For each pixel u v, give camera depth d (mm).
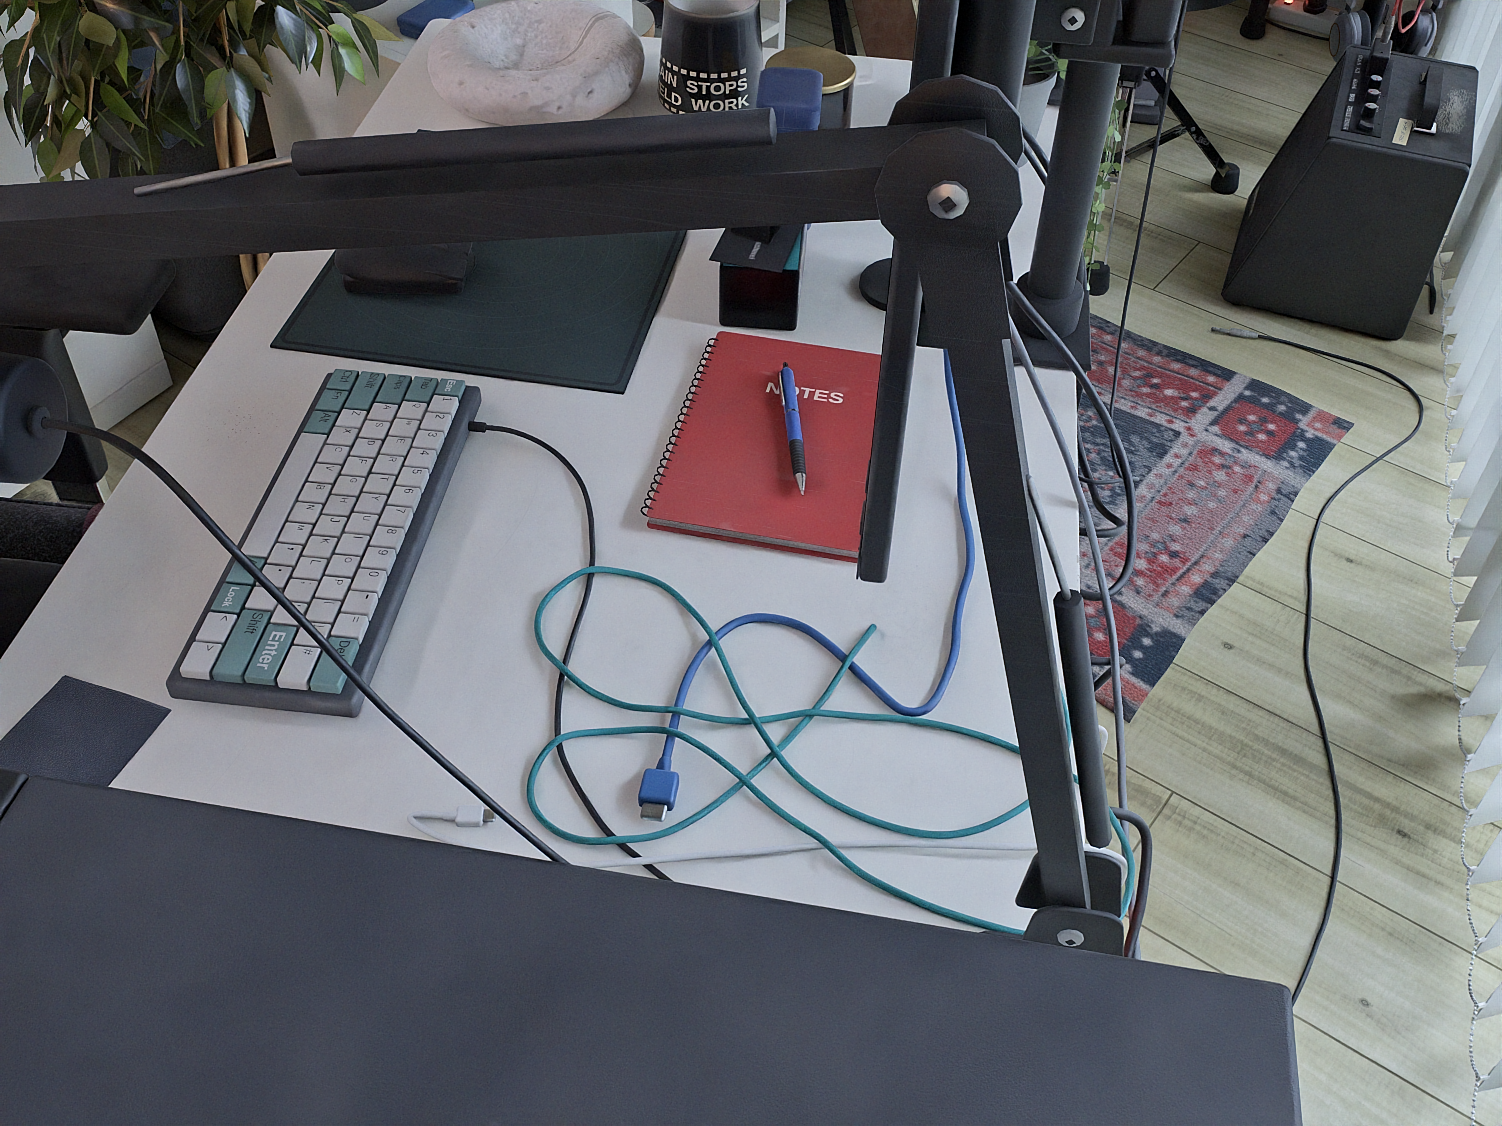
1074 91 991
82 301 1232
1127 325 2474
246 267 1945
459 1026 334
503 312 1135
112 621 904
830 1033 335
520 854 793
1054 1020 339
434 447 989
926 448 1039
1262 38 3248
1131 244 2650
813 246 1217
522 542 962
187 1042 329
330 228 461
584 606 918
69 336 2080
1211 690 1910
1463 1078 1543
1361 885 1707
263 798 814
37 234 479
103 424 2195
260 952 346
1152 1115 323
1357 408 2333
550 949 348
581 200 441
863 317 1148
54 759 827
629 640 904
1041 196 1282
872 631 908
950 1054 332
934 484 1013
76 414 1357
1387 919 1676
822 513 972
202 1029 332
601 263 1185
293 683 843
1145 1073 330
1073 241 1068
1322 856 1734
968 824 814
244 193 466
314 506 945
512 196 444
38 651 885
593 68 1320
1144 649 1949
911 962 348
